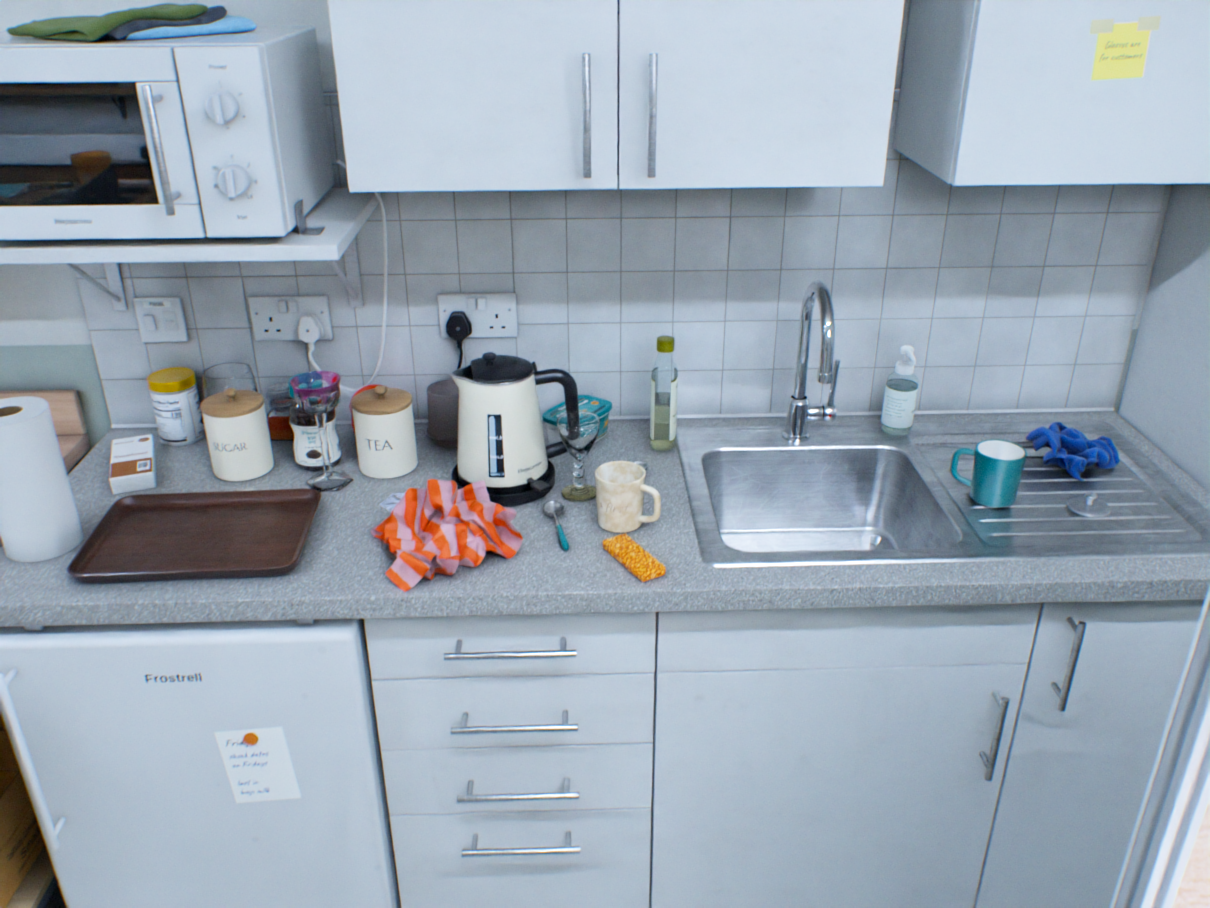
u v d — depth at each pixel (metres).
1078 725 1.723
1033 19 1.461
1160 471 1.850
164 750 1.619
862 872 1.861
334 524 1.697
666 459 1.906
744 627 1.609
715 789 1.758
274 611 1.515
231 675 1.559
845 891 1.882
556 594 1.519
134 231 1.472
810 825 1.804
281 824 1.698
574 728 1.631
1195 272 1.840
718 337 1.998
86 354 1.976
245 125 1.413
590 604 1.529
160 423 1.946
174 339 1.952
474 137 1.505
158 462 1.899
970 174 1.556
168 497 1.747
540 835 1.792
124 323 1.943
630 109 1.496
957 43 1.534
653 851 1.819
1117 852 1.862
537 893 1.856
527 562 1.592
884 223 1.910
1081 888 1.901
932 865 1.860
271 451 1.870
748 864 1.842
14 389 2.003
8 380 1.994
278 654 1.545
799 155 1.534
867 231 1.915
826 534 1.996
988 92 1.503
